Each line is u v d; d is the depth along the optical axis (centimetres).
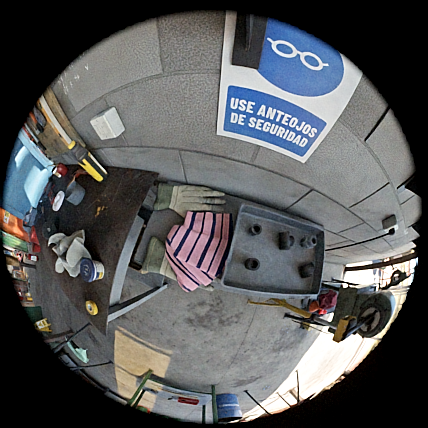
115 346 60.0
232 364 65.8
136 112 18.3
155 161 35.9
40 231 26.9
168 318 88.9
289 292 28.7
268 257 35.2
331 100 6.2
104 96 11.8
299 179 25.9
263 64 6.4
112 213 34.8
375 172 9.3
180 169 37.4
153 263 32.1
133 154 34.0
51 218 31.6
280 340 76.6
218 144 24.9
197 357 70.5
